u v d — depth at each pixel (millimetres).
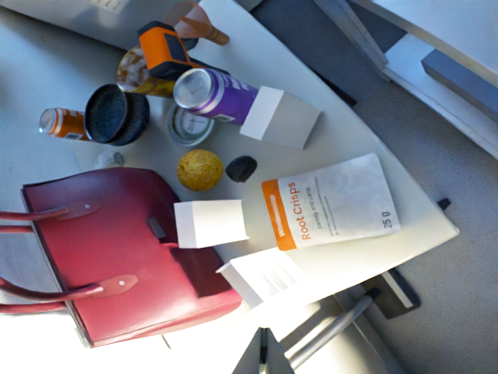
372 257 371
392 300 987
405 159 1041
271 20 1331
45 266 499
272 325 762
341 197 379
